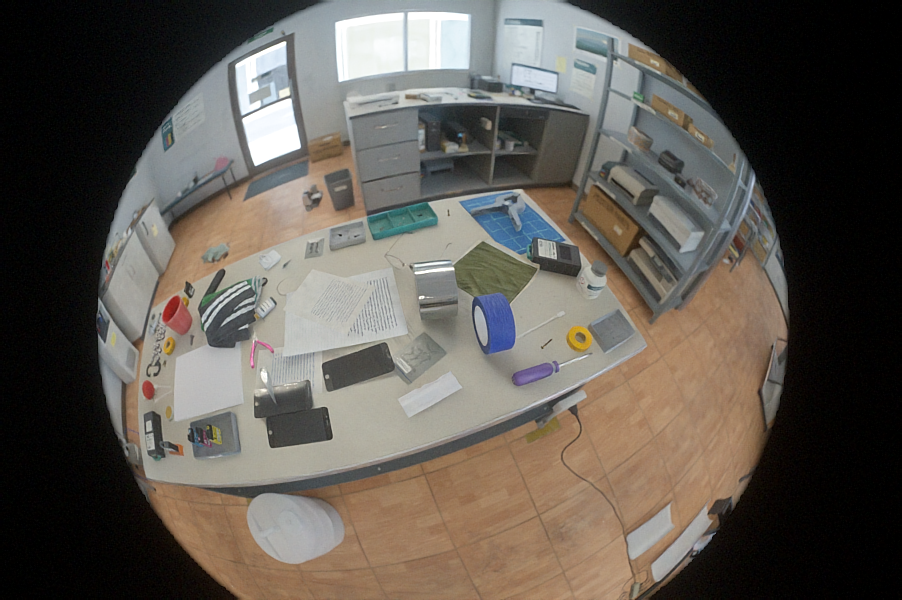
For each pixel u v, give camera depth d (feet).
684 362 4.776
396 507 3.547
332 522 2.932
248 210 7.771
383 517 3.444
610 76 3.269
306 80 6.748
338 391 1.859
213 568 1.897
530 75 5.633
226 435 1.580
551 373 1.874
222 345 1.963
